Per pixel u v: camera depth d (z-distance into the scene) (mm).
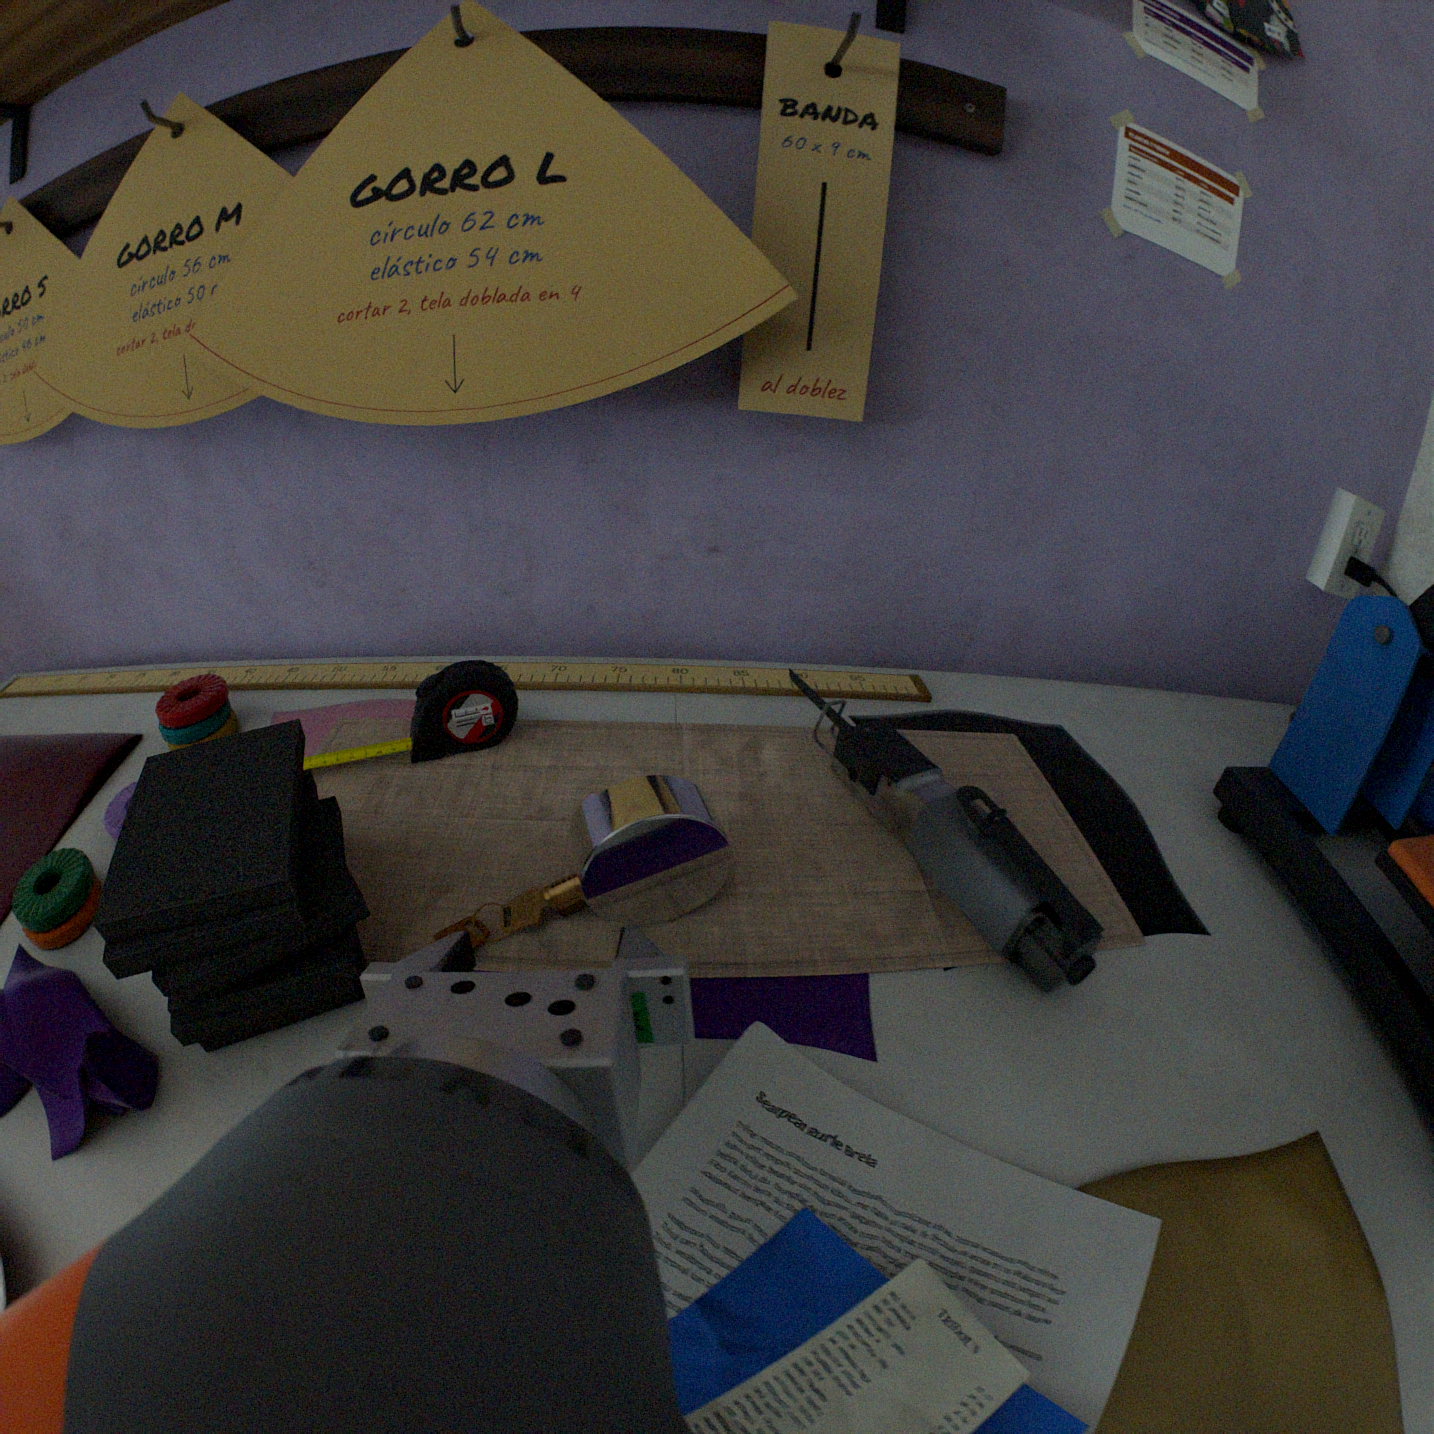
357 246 289
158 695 460
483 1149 91
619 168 280
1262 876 358
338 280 301
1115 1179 201
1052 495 484
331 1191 69
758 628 556
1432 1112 173
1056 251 356
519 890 327
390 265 301
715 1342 160
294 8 192
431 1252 66
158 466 410
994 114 280
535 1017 168
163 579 475
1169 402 424
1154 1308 152
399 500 465
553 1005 173
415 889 320
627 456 461
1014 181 324
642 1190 207
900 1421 133
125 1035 199
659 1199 205
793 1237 194
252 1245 54
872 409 444
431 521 479
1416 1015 205
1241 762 482
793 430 454
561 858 349
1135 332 390
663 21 251
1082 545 511
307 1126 82
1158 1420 113
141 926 184
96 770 353
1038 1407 129
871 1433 130
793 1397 143
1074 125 285
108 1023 206
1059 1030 270
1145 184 306
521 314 333
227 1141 80
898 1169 217
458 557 500
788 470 473
